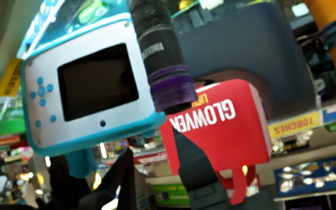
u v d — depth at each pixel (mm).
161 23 80
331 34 104
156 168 2162
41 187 3641
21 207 153
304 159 6474
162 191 11231
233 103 343
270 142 374
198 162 99
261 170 7898
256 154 322
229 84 346
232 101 344
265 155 310
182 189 10380
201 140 391
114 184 136
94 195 119
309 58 266
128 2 88
